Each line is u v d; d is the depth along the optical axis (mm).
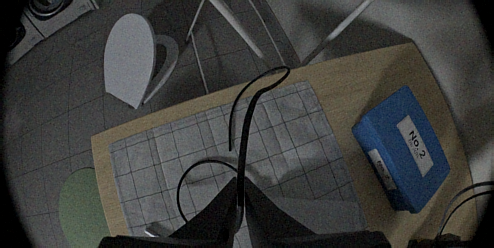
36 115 1059
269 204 90
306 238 55
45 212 856
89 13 1371
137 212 278
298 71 365
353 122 339
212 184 299
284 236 67
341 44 760
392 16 471
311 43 978
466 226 271
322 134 330
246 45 1269
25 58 1226
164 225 275
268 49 1266
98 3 1374
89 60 1211
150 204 284
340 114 343
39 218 832
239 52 1250
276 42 1287
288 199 278
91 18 1348
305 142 324
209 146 316
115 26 947
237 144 319
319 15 825
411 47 411
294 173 309
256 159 313
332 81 362
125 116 1095
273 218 79
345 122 339
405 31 448
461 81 319
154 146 312
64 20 1261
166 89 1156
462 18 258
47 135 1022
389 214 290
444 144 334
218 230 71
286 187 302
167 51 1216
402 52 401
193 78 1183
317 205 272
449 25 302
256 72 1210
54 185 925
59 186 928
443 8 298
